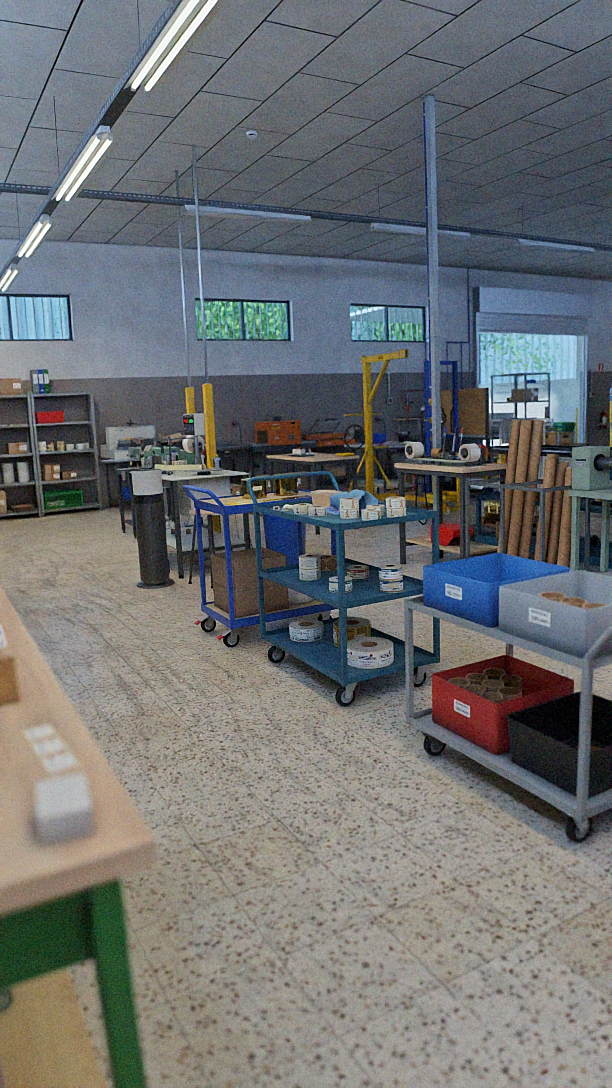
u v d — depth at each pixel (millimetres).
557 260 14044
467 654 4132
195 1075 1520
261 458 12970
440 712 2885
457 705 2785
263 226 10671
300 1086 1485
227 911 2059
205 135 6993
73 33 4919
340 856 2302
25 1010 1474
